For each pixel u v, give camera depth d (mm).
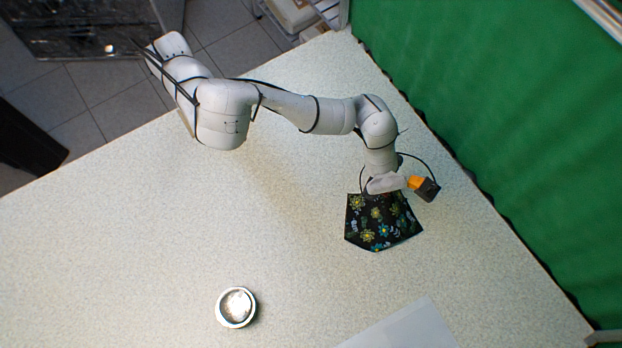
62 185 1241
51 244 1177
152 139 1290
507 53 873
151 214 1202
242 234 1174
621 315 966
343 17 1372
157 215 1200
